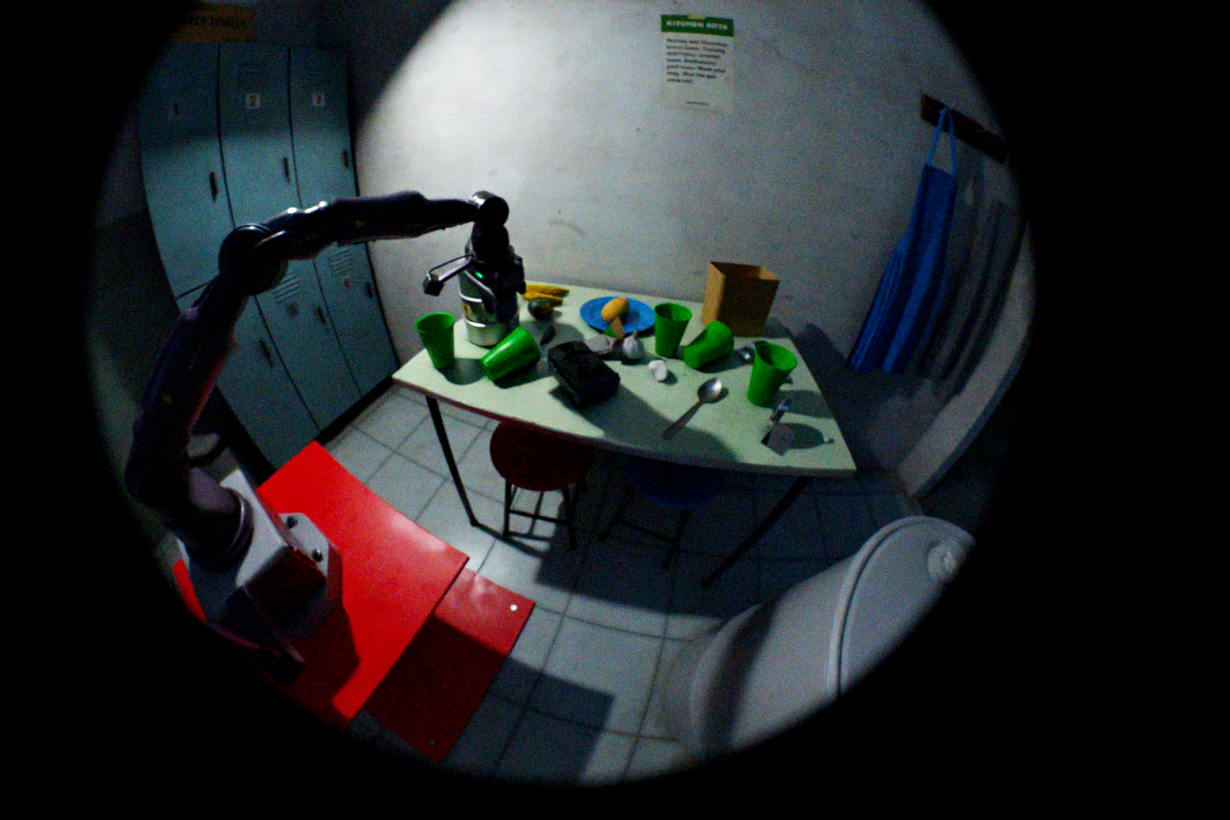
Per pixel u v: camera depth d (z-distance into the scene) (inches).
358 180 47.15
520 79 31.45
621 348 24.66
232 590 4.95
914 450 29.28
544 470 27.15
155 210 14.55
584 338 28.31
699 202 31.35
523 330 23.37
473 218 14.79
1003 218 11.15
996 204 11.34
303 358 40.18
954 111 11.66
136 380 17.15
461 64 32.45
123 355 15.15
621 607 25.55
